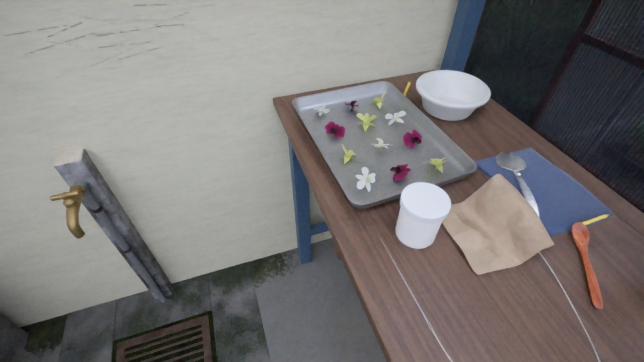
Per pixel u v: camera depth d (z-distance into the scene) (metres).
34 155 0.785
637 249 0.538
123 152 0.854
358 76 0.934
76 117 0.759
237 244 1.260
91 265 1.084
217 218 1.130
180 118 0.843
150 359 1.096
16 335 1.100
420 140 0.711
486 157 0.699
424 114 0.759
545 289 0.489
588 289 0.489
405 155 0.700
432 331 0.446
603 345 0.434
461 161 0.668
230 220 1.158
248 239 1.261
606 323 0.454
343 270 1.331
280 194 1.153
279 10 0.748
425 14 0.873
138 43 0.700
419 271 0.510
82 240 1.002
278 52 0.812
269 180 1.091
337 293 1.262
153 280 1.150
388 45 0.899
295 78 0.874
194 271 1.284
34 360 1.095
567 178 0.652
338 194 0.623
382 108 0.827
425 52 0.954
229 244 1.244
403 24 0.872
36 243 0.955
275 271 1.328
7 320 1.078
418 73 0.960
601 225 0.573
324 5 0.773
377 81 0.927
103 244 1.040
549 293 0.485
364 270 0.511
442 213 0.483
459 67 0.925
